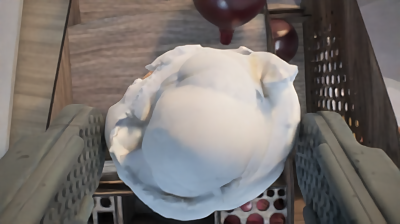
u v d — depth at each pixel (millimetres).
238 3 302
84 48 374
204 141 90
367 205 70
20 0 587
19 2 586
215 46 369
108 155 380
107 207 317
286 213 312
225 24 326
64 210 90
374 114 335
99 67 375
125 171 110
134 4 410
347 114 401
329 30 444
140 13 370
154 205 112
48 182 77
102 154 122
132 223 353
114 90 376
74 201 95
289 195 301
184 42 370
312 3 505
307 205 102
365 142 358
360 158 83
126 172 110
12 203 69
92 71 375
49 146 87
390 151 308
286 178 310
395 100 584
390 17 576
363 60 353
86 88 377
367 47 342
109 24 372
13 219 66
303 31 559
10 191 72
